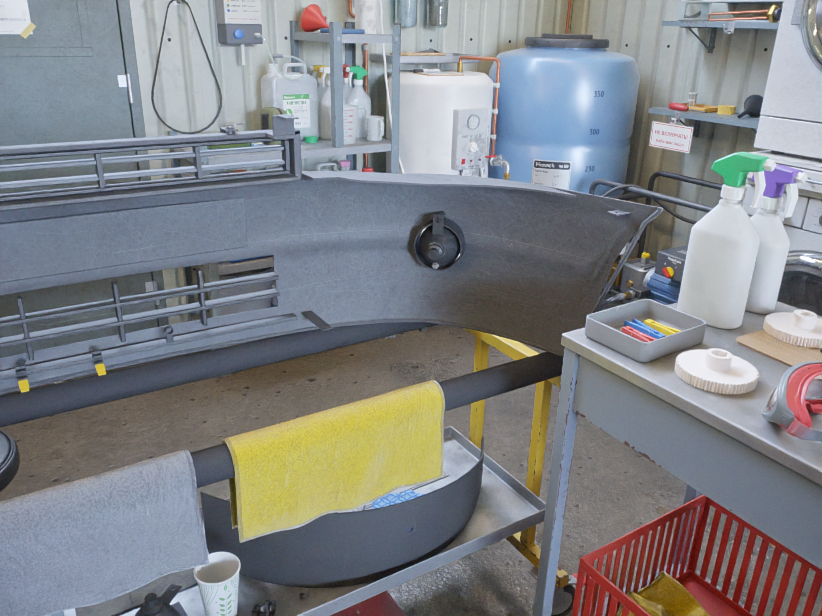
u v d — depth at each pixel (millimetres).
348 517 1267
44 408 1200
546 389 1482
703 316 1147
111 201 1204
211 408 2505
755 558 1856
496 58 2853
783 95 2142
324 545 1284
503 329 1454
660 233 3284
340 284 1474
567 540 1905
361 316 1499
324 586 1329
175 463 1011
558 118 2910
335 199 1407
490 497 1595
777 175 1131
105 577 990
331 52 2517
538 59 2889
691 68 2986
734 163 1069
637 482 2152
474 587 1740
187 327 1349
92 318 2770
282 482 1100
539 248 1371
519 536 1673
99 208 1201
